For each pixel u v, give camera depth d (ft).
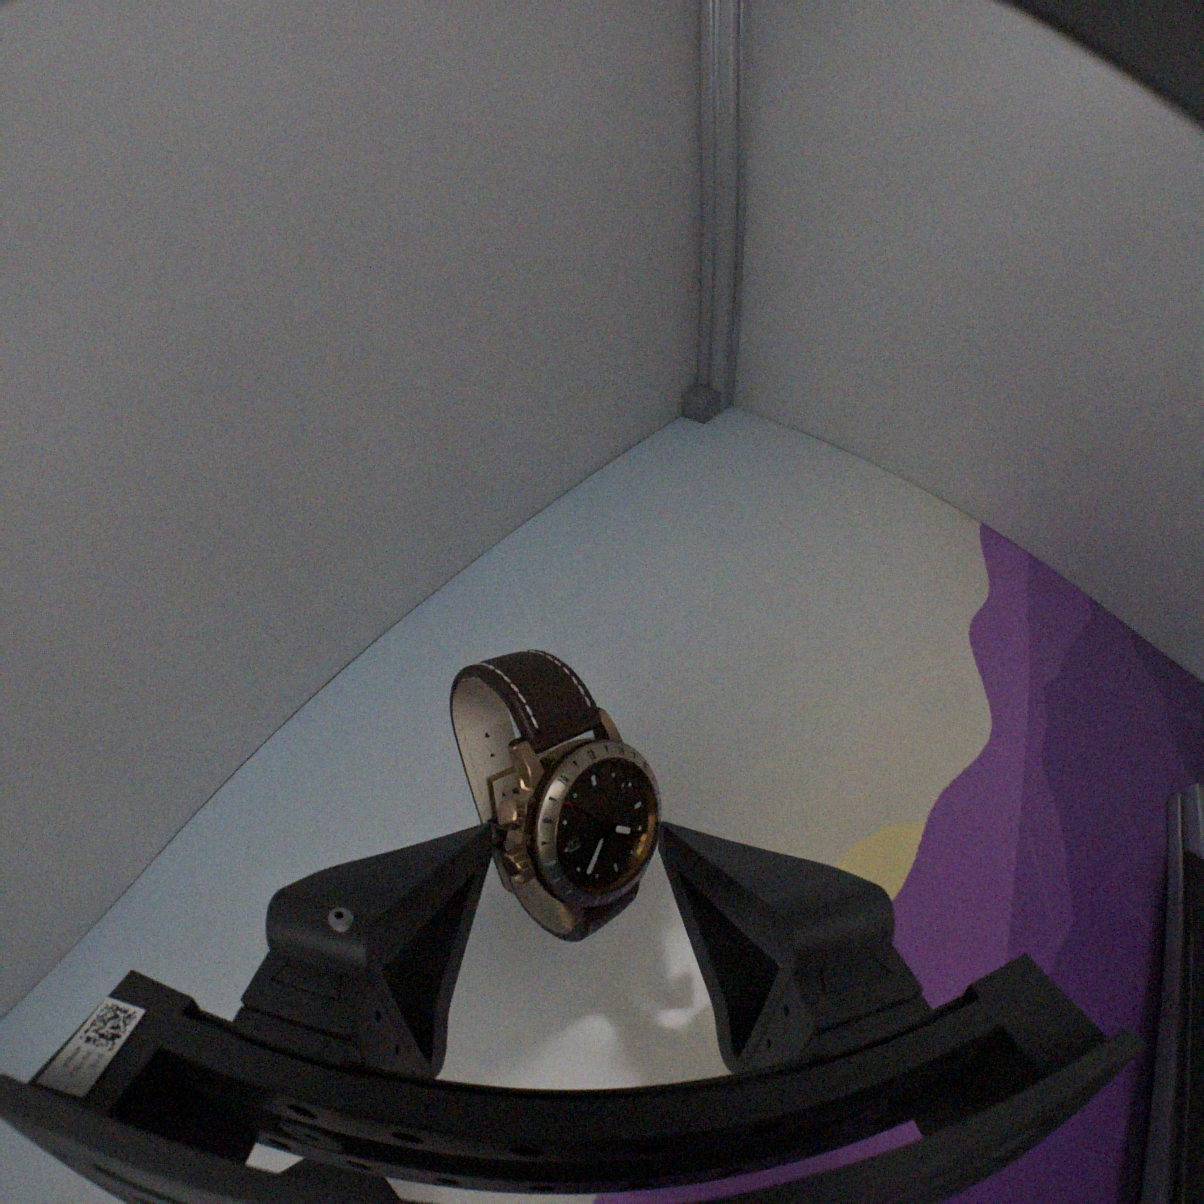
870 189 1.044
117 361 0.448
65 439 0.424
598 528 1.624
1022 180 0.670
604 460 1.841
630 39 0.704
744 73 0.910
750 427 2.042
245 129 0.375
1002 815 0.896
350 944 0.176
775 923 0.210
